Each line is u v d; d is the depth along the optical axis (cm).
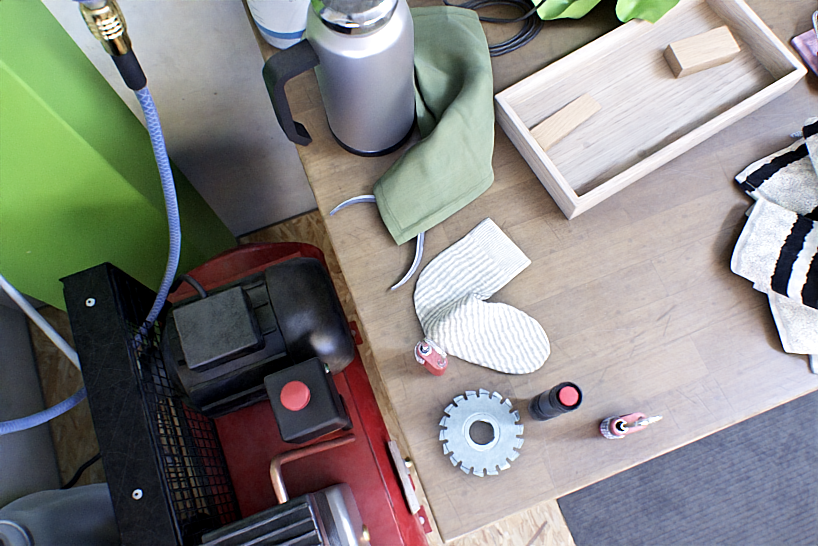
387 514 91.1
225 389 81.7
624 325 62.6
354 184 67.4
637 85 70.0
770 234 62.2
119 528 67.5
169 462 92.8
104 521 92.6
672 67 70.0
